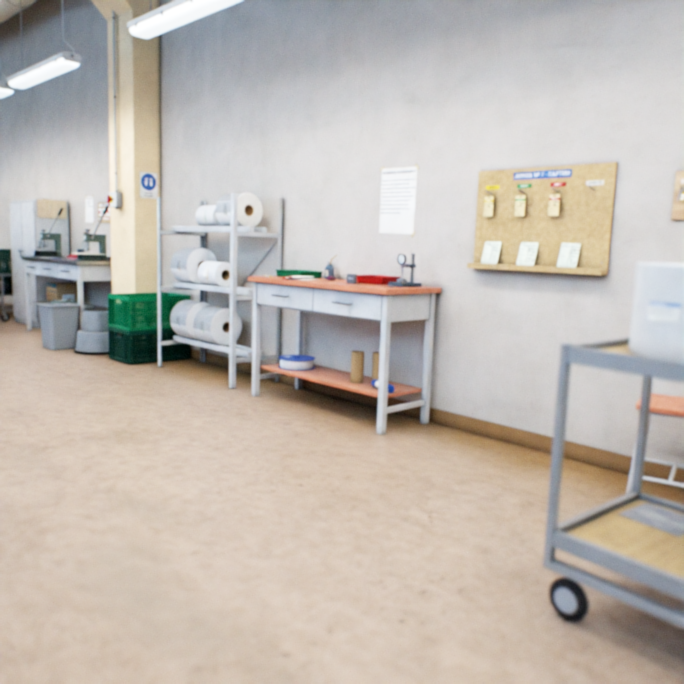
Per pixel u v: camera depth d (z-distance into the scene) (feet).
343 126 14.990
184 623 6.200
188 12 12.942
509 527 8.618
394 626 6.268
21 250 26.007
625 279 10.713
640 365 5.649
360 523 8.584
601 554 6.039
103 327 20.528
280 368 15.220
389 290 12.225
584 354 6.038
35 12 26.979
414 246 13.780
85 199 24.916
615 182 10.687
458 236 12.974
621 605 6.785
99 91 23.446
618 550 6.177
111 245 21.647
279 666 5.615
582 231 11.121
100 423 12.823
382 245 14.414
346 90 14.840
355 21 14.492
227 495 9.383
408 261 13.925
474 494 9.747
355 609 6.540
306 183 16.022
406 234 13.910
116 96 20.645
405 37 13.543
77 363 18.882
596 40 10.761
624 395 10.865
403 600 6.738
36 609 6.349
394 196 14.063
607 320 10.975
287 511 8.891
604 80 10.717
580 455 11.472
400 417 14.060
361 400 15.202
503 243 12.216
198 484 9.770
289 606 6.553
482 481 10.311
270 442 11.967
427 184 13.420
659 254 10.308
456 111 12.792
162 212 20.965
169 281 20.973
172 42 19.815
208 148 18.879
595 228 10.958
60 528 8.134
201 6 12.592
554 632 6.259
